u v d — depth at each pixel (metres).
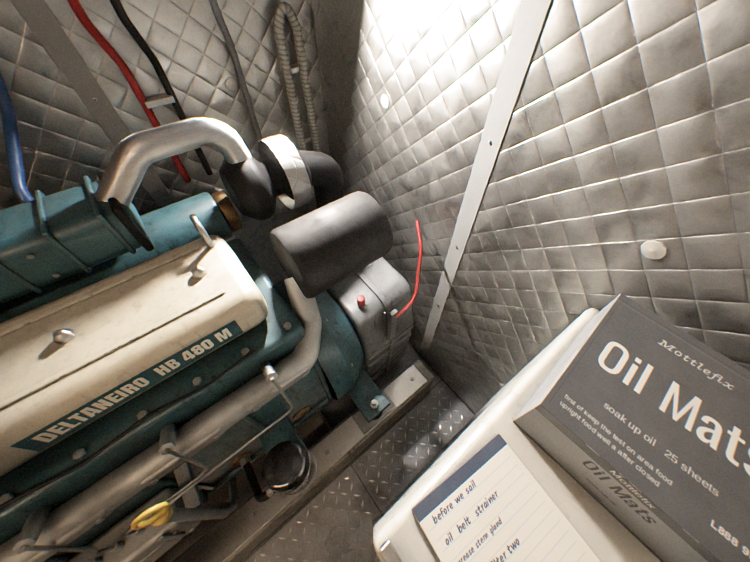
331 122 0.984
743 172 0.337
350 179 1.074
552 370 0.456
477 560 0.328
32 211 0.484
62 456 0.443
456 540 0.338
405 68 0.638
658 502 0.297
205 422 0.516
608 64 0.382
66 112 0.624
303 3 0.767
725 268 0.390
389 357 1.118
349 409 1.228
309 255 0.552
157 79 0.681
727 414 0.350
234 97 0.800
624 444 0.328
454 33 0.518
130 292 0.511
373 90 0.750
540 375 0.465
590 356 0.390
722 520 0.290
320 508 1.030
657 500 0.298
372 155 0.893
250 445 0.756
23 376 0.421
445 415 1.223
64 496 0.450
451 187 0.703
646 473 0.312
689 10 0.312
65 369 0.425
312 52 0.853
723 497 0.301
